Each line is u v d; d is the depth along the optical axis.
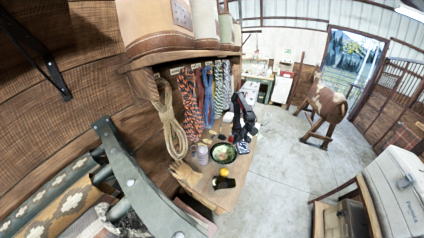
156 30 0.173
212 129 1.070
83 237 0.055
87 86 0.241
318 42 1.372
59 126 0.185
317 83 1.437
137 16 0.147
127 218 0.162
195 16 0.278
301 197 0.793
